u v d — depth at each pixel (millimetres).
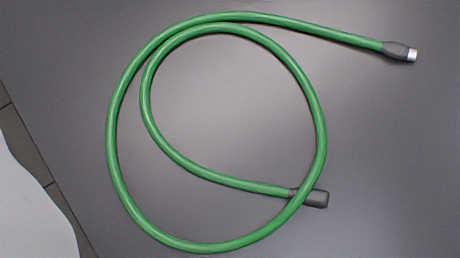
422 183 428
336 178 431
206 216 429
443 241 418
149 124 438
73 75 457
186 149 440
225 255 422
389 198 427
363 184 430
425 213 423
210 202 431
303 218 426
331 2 462
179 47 458
